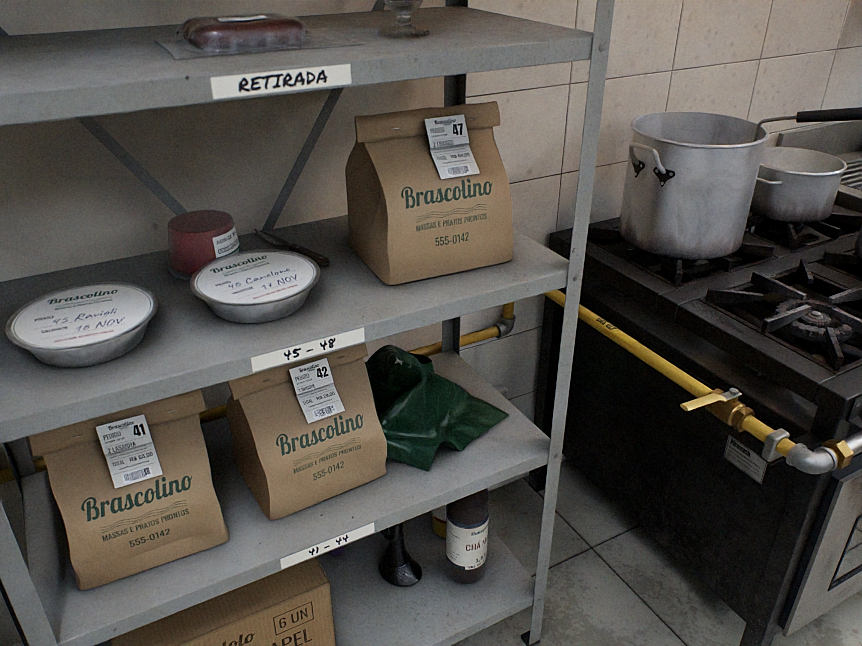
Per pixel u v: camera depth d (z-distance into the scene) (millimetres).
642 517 1701
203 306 1049
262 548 1135
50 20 1065
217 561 1112
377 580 1564
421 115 1086
